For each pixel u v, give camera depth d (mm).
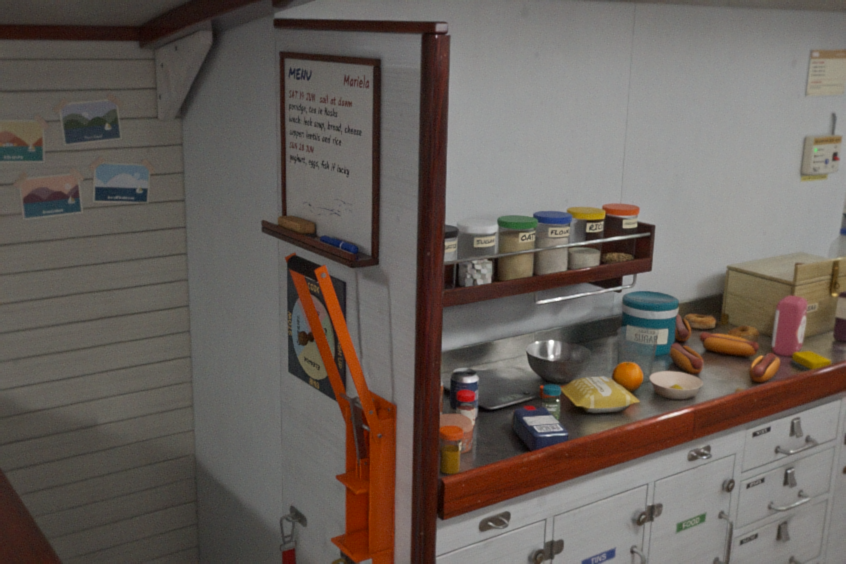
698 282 3167
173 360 2786
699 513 2454
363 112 1883
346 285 2035
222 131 2438
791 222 3381
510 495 2025
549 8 2567
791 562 2753
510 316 2732
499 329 2720
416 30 1709
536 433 2120
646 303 2771
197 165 2595
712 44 2954
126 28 2499
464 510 1960
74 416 2656
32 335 2544
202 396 2783
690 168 3022
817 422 2672
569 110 2686
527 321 2774
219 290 2584
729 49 3002
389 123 1826
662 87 2873
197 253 2674
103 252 2601
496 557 2071
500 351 2722
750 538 2611
